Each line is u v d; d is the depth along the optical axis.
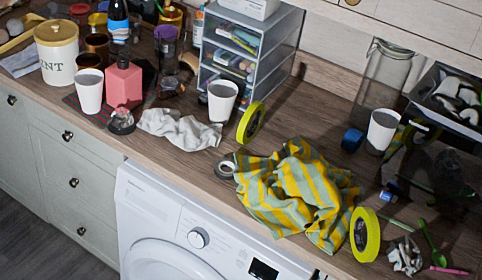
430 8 0.983
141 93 1.542
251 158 1.405
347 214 1.270
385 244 1.213
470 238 1.224
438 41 1.009
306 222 1.218
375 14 1.065
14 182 2.202
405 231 1.240
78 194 1.864
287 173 1.267
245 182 1.286
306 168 1.263
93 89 1.456
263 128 1.499
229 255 1.343
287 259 1.262
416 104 1.134
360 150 1.439
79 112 1.539
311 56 1.604
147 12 1.861
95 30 1.789
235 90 1.461
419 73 1.422
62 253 2.280
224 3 1.412
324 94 1.615
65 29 1.563
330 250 1.186
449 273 1.154
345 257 1.187
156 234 1.515
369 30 1.094
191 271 1.419
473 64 0.988
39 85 1.635
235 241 1.311
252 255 1.294
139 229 1.564
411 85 1.458
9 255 2.269
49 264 2.239
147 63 1.701
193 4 1.814
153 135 1.474
